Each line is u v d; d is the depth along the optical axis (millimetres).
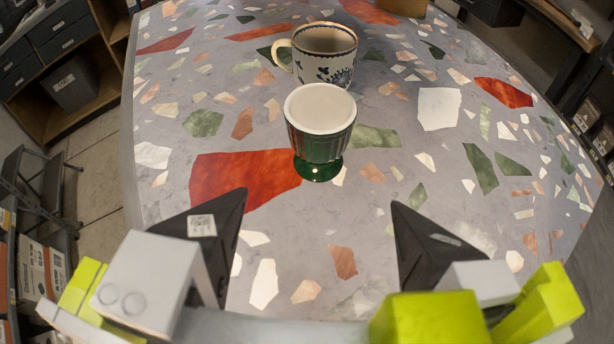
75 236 1067
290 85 293
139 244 61
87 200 1189
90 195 1206
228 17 392
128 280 51
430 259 81
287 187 227
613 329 117
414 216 114
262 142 252
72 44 1001
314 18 380
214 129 261
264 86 293
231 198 114
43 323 636
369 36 352
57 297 704
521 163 240
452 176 232
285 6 407
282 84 294
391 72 308
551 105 300
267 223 211
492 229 203
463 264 67
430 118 269
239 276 188
